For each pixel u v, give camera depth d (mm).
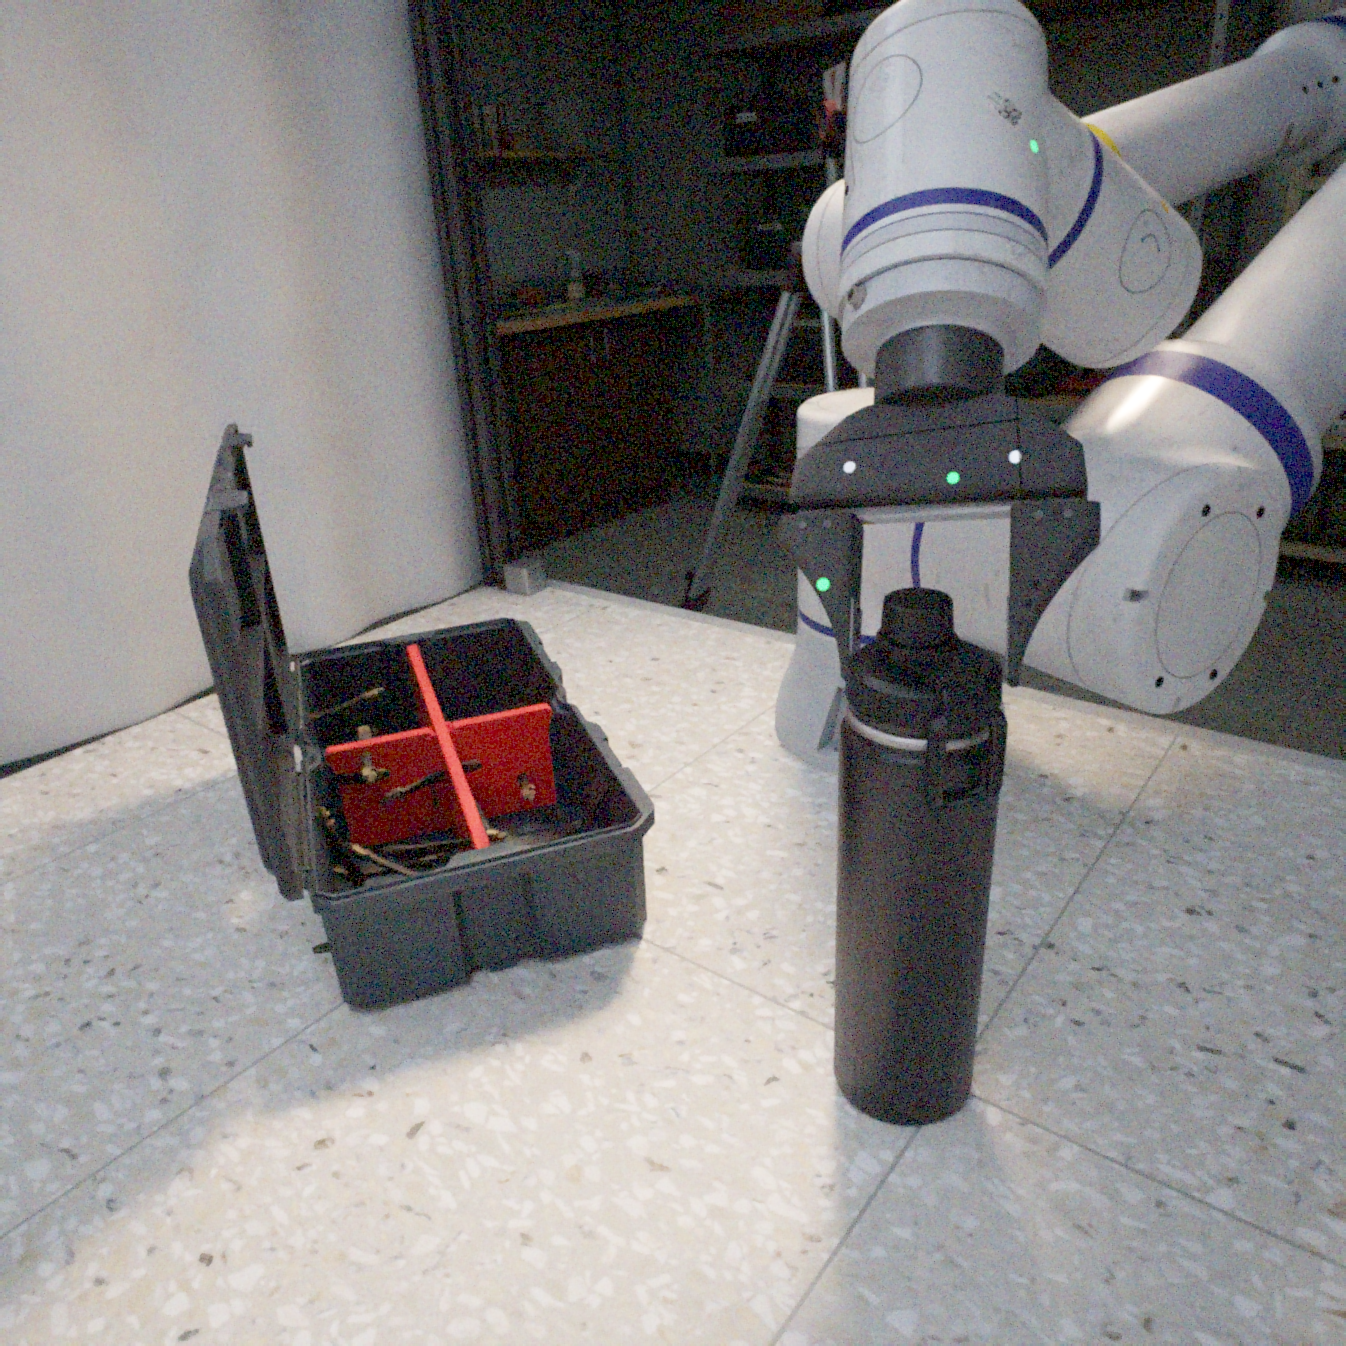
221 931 684
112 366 913
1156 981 593
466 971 616
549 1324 426
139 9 874
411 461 1192
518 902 618
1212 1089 519
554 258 4646
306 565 1108
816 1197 476
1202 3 3189
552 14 4325
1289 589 3301
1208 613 613
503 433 1228
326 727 910
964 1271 438
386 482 1181
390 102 1067
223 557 588
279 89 976
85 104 852
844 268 488
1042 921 649
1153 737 858
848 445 475
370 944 581
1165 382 635
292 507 1081
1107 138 703
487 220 4315
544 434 4017
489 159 4127
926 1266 441
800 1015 585
